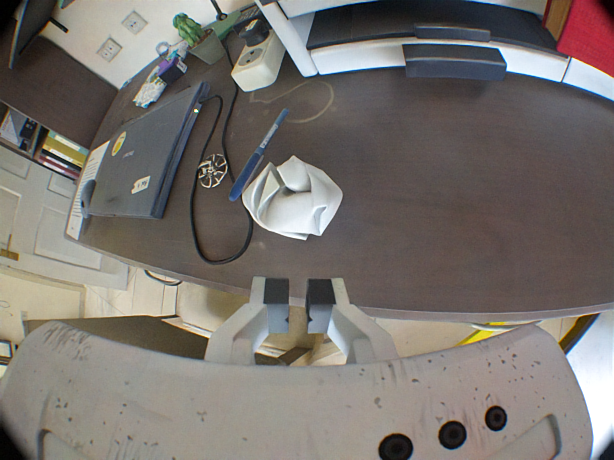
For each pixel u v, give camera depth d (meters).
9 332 0.807
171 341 0.354
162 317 0.545
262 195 0.174
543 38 0.110
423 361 0.058
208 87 0.336
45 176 0.875
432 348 0.751
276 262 0.215
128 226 0.335
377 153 0.206
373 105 0.221
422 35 0.155
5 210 0.578
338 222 0.204
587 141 0.121
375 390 0.050
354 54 0.204
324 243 0.203
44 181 0.870
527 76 0.157
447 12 0.154
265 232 0.227
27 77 0.292
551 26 0.059
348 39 0.192
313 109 0.246
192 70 0.406
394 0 0.183
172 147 0.295
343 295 0.093
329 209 0.170
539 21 0.114
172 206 0.293
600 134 0.112
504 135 0.165
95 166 0.523
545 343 0.055
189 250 0.260
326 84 0.251
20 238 0.689
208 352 0.063
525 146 0.154
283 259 0.213
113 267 1.391
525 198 0.148
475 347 0.060
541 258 0.132
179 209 0.285
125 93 0.624
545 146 0.145
